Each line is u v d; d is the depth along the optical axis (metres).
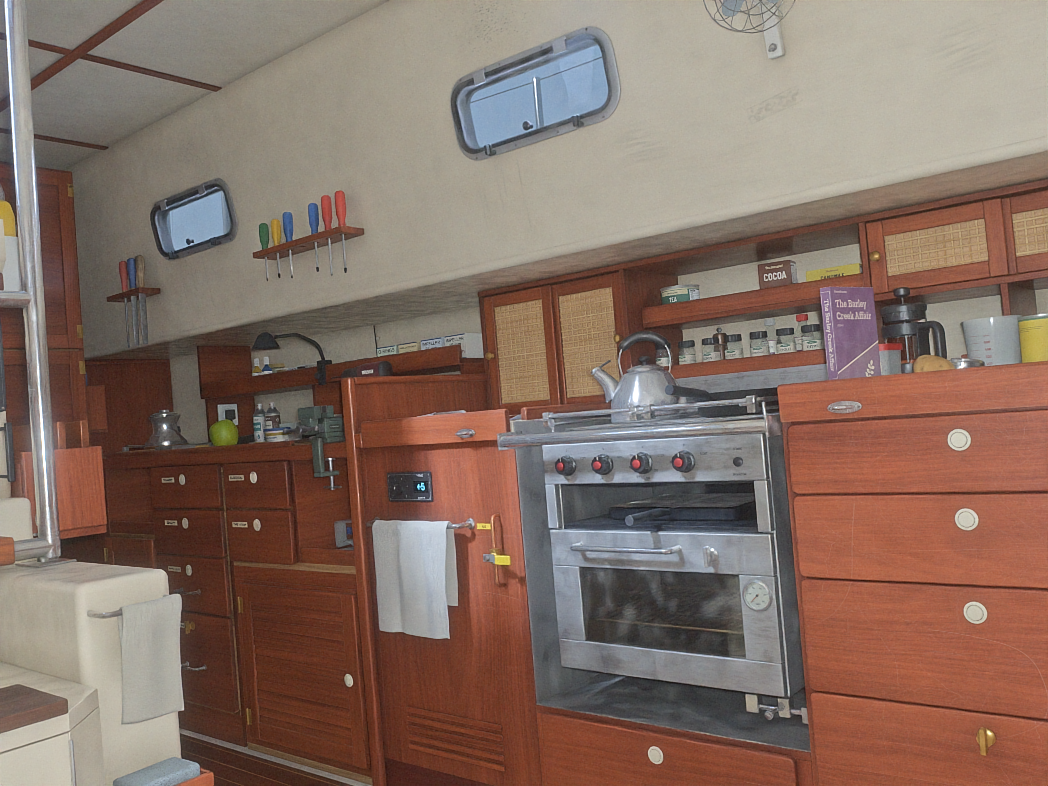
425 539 2.045
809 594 1.520
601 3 1.881
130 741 1.244
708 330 2.495
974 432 1.351
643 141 1.894
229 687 2.681
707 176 1.826
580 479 1.869
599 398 2.406
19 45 1.477
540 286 2.532
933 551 1.393
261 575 2.590
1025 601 1.314
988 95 1.495
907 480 1.414
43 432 1.457
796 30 1.657
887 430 1.432
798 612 1.673
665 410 1.921
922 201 1.858
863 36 1.590
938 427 1.383
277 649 2.533
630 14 1.848
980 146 1.519
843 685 1.488
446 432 2.040
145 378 3.858
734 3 1.670
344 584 2.358
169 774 1.208
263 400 3.633
